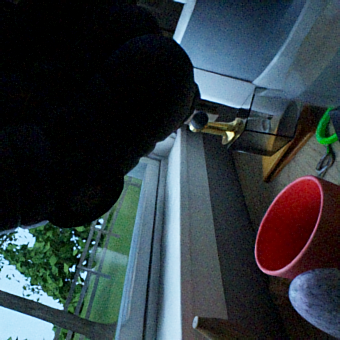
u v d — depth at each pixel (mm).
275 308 519
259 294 535
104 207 57
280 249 406
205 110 879
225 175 845
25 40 66
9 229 53
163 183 870
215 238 606
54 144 51
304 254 322
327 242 316
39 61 69
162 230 706
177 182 717
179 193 666
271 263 392
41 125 54
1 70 69
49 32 66
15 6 69
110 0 64
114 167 51
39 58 69
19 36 67
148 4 1680
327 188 326
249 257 604
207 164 874
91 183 51
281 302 458
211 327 334
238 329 333
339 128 352
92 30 59
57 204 52
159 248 662
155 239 682
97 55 58
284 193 395
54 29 66
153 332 505
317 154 536
